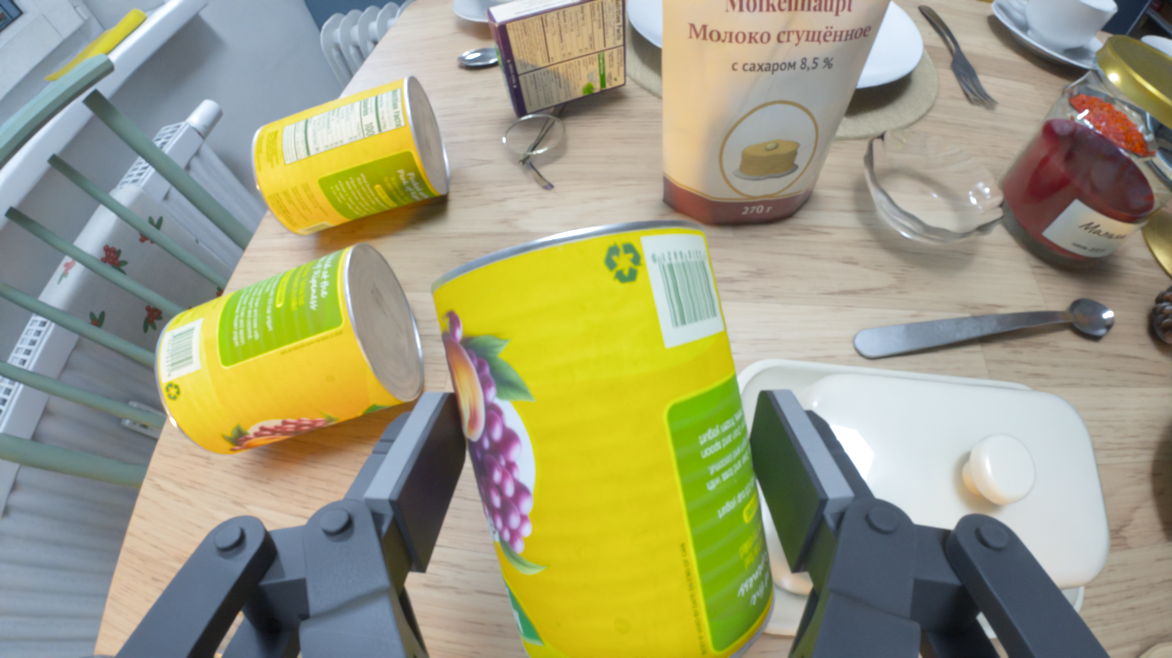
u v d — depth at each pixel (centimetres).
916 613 6.2
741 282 23.8
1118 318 20.3
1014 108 30.0
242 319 16.2
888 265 23.5
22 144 27.1
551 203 27.7
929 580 5.8
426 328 24.1
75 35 53.6
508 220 27.3
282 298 16.5
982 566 5.4
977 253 23.4
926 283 22.7
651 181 27.9
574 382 8.7
